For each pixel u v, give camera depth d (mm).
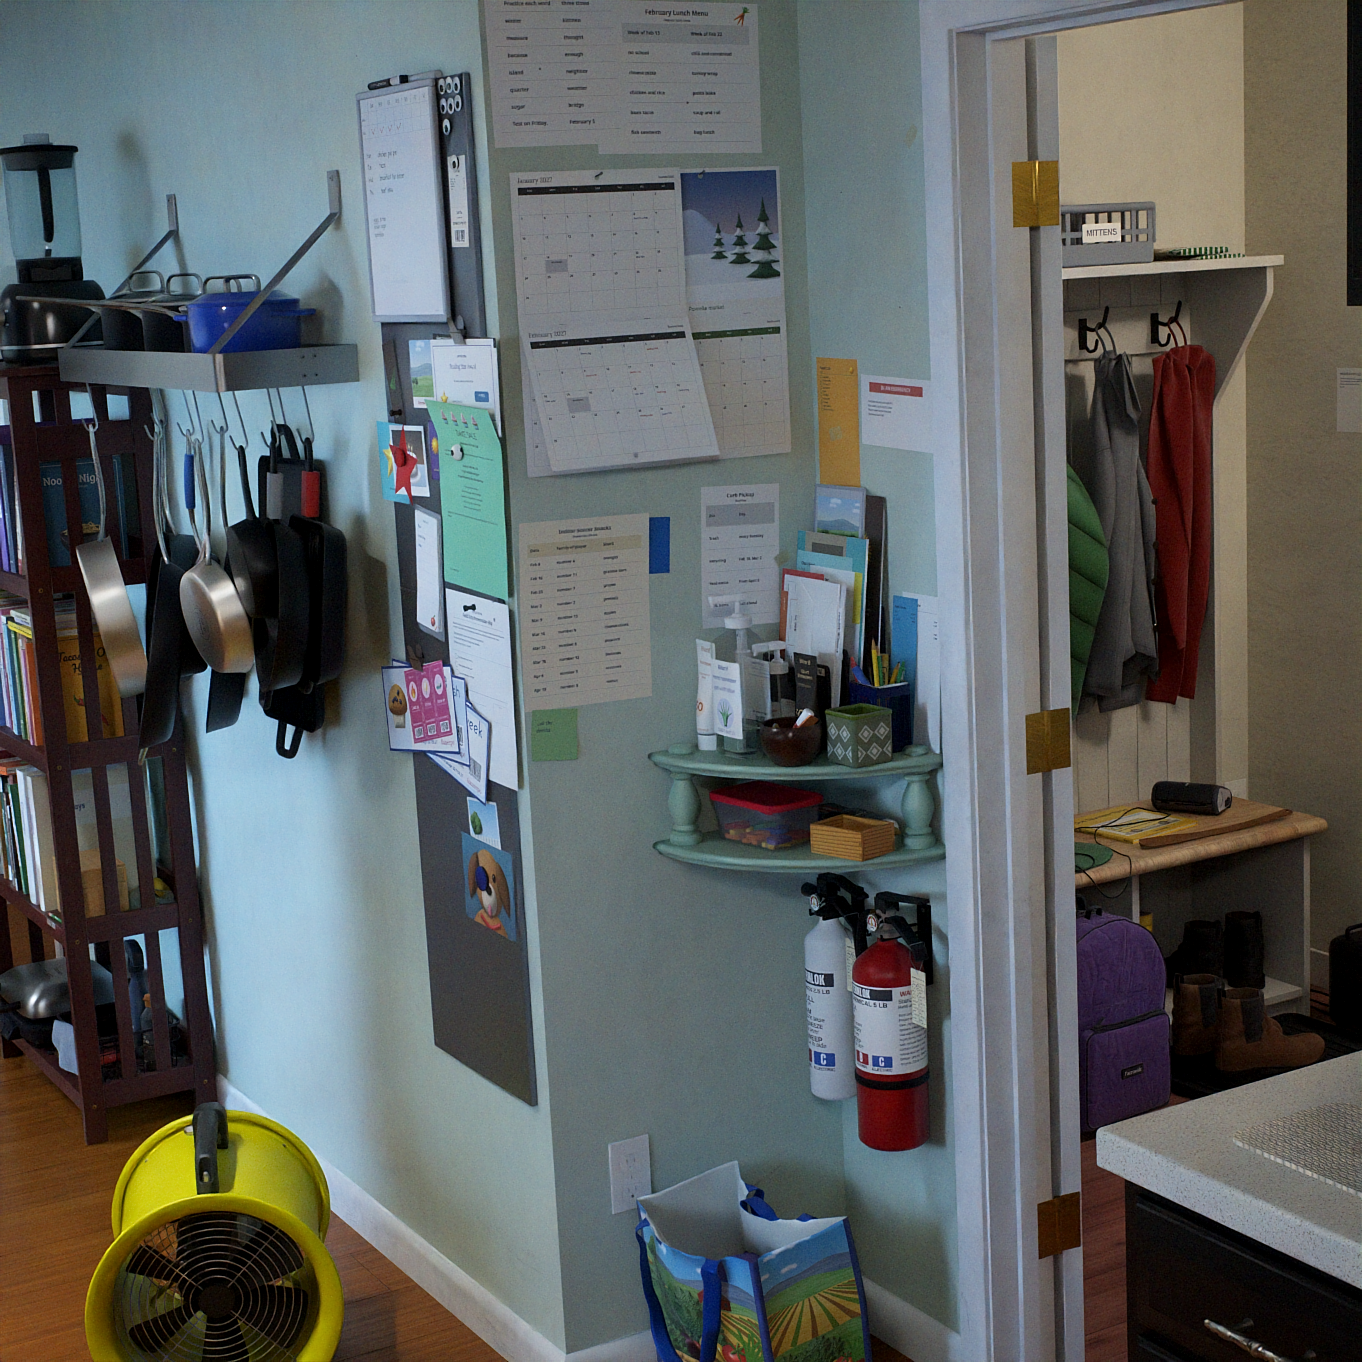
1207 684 5363
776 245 3553
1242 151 5296
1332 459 5196
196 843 4911
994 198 3256
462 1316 3951
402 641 3804
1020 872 3445
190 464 4130
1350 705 5252
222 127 4192
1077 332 5089
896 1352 3766
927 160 3265
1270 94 5205
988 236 3273
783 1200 3807
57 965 5339
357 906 4147
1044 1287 3596
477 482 3445
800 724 3424
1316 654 5321
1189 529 5169
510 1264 3775
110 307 4123
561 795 3496
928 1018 3587
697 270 3489
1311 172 5132
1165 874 5461
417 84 3400
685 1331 3595
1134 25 5092
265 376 3725
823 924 3675
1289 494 5325
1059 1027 3543
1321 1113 2230
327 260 3855
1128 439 5033
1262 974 5238
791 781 3703
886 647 3547
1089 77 5049
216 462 4469
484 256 3349
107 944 5511
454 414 3446
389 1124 4160
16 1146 4868
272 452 3748
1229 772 5537
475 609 3510
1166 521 5169
